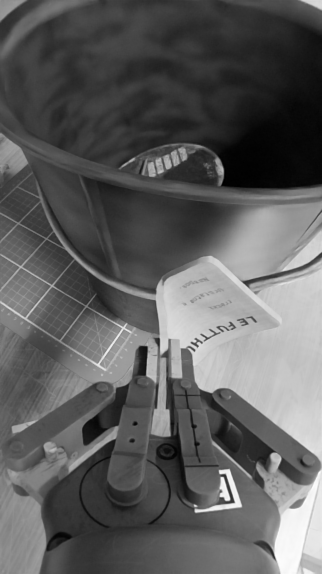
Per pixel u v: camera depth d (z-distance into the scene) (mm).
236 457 158
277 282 191
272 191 153
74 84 320
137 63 350
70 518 107
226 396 163
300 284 451
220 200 149
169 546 78
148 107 395
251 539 104
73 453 150
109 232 218
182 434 137
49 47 274
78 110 342
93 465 127
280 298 439
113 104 372
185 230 193
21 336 389
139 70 357
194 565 74
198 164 361
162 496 118
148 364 185
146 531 82
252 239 203
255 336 412
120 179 149
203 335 241
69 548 84
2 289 417
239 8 308
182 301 214
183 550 77
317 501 1064
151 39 335
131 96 377
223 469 129
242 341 408
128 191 171
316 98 315
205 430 140
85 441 159
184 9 316
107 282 260
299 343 411
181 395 164
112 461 120
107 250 240
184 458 125
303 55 306
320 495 1074
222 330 235
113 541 80
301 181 356
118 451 127
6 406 353
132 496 113
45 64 277
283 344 409
